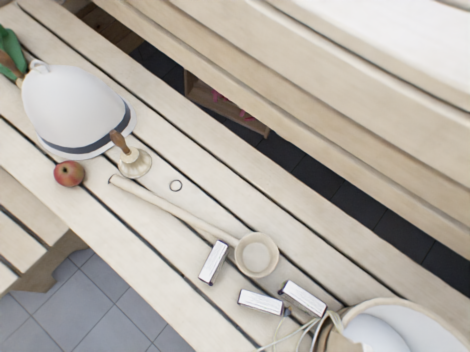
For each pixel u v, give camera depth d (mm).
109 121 782
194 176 801
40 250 1002
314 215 761
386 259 723
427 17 388
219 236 695
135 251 731
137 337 1178
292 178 797
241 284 702
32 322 1204
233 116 1486
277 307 619
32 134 847
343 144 609
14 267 1011
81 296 1232
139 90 900
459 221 587
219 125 857
